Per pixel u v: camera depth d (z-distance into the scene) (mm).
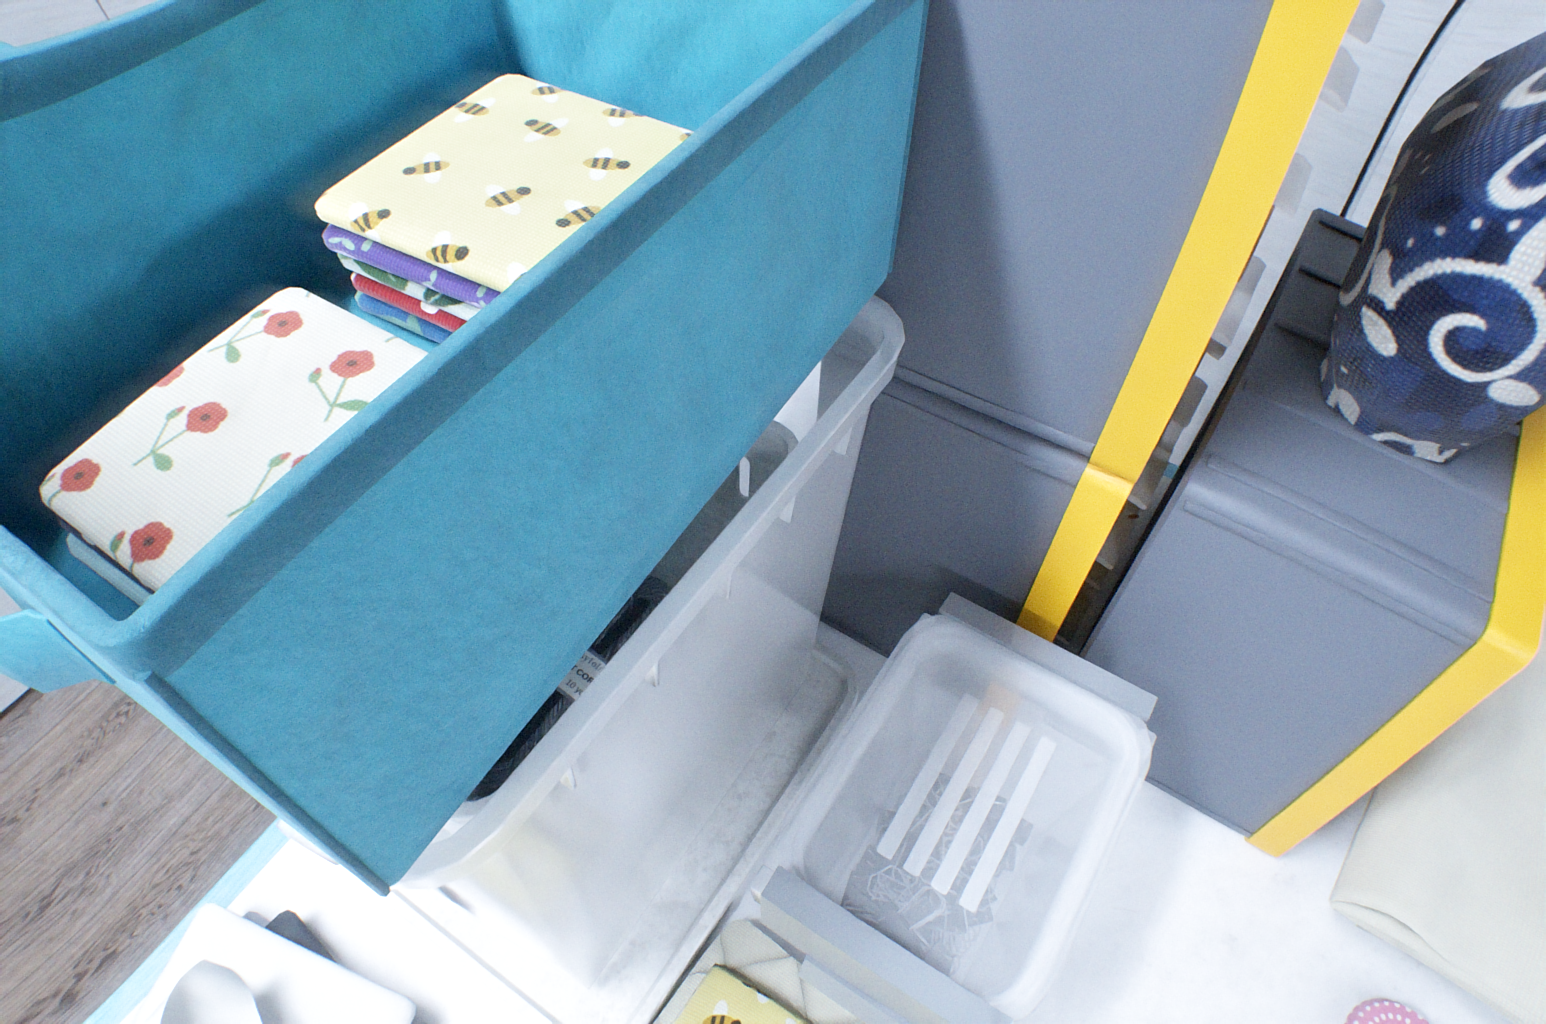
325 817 186
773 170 241
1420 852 462
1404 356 357
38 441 282
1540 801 490
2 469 274
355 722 181
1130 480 388
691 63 349
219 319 329
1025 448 412
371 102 346
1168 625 458
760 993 470
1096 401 369
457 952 493
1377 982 492
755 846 530
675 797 427
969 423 421
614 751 307
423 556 179
